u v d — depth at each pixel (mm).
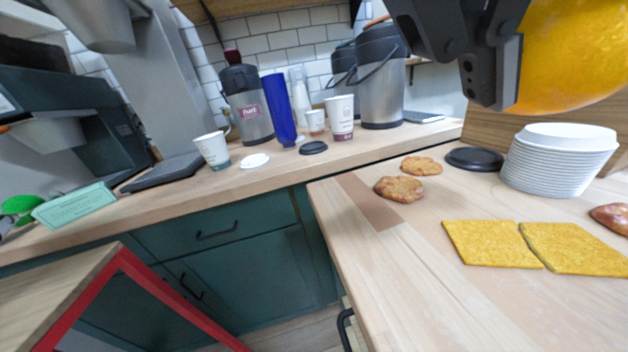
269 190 413
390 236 188
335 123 485
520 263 128
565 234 138
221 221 437
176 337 646
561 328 93
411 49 73
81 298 228
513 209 181
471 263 138
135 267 330
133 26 487
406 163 312
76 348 510
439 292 128
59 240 338
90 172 711
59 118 468
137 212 364
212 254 481
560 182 171
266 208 452
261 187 404
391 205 233
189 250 455
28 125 420
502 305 111
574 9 55
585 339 87
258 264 549
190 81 632
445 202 215
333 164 422
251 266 546
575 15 55
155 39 515
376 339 112
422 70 979
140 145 743
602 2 52
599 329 89
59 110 458
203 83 761
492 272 131
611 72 57
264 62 783
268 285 615
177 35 605
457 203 209
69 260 283
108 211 402
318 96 916
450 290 128
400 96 512
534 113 83
